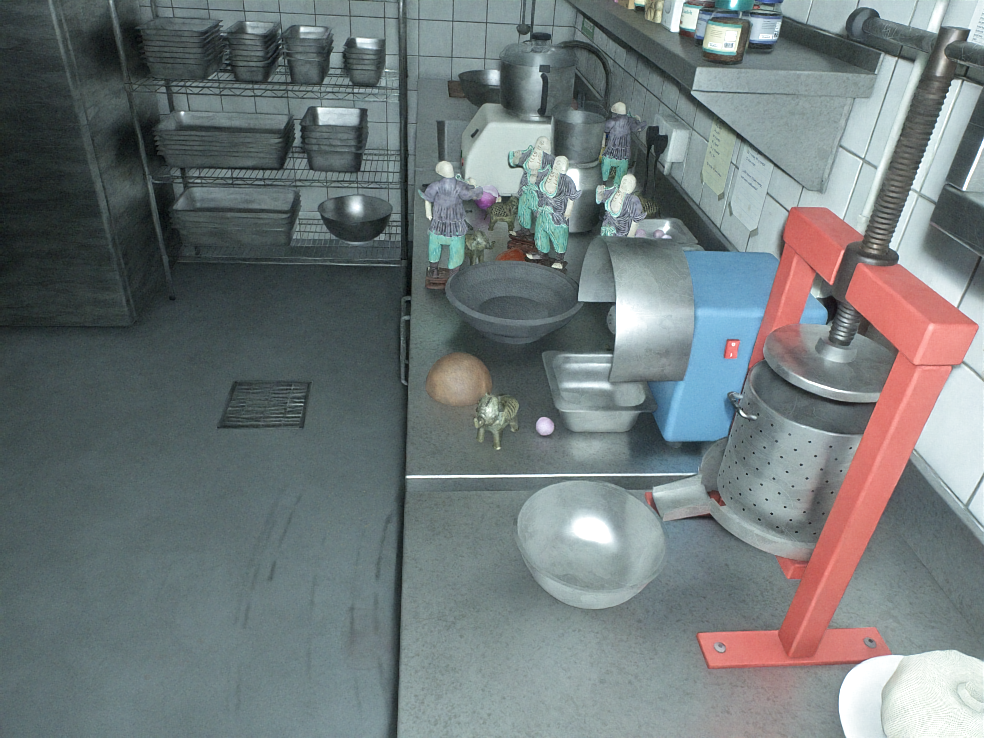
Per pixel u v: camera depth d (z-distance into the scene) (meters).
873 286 0.653
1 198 2.667
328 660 1.794
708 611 0.872
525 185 1.642
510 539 0.953
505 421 1.095
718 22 1.048
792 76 1.069
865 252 0.684
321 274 3.592
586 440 1.138
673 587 0.900
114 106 2.815
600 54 2.391
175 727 1.631
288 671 1.763
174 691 1.703
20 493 2.218
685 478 0.863
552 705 0.758
